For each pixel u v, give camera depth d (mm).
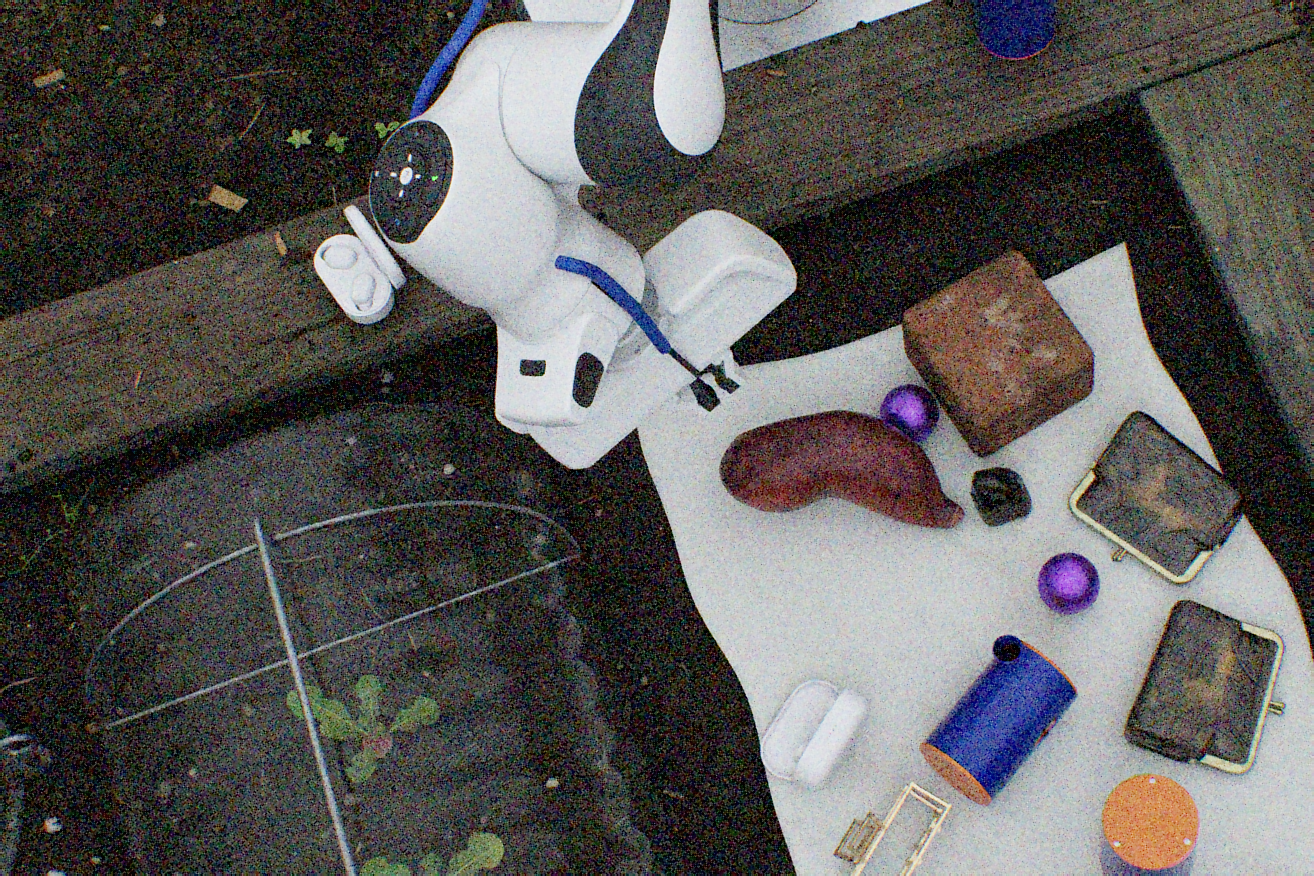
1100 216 1889
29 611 1871
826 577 1794
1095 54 1866
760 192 1856
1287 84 1834
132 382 1861
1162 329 1843
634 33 1434
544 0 2243
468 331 1864
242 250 1897
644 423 1865
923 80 1877
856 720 1700
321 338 1855
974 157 1868
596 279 1513
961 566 1783
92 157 2716
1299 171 1803
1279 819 1677
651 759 1755
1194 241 1870
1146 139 1909
